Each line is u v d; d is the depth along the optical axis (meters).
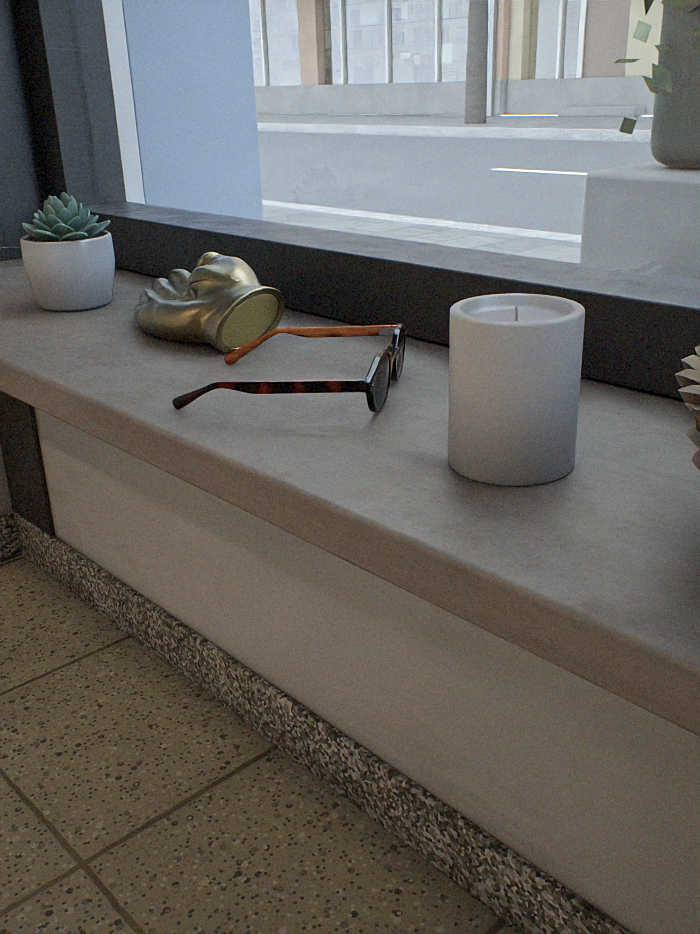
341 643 0.852
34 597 1.282
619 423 0.561
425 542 0.426
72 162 1.118
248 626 0.971
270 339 0.767
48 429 1.213
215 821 0.885
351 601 0.822
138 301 0.915
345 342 0.752
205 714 1.034
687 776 0.603
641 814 0.641
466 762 0.766
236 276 0.747
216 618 1.018
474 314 0.491
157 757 0.971
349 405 0.607
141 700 1.061
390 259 0.756
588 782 0.669
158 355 0.732
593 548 0.416
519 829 0.740
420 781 0.821
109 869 0.836
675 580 0.388
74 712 1.045
